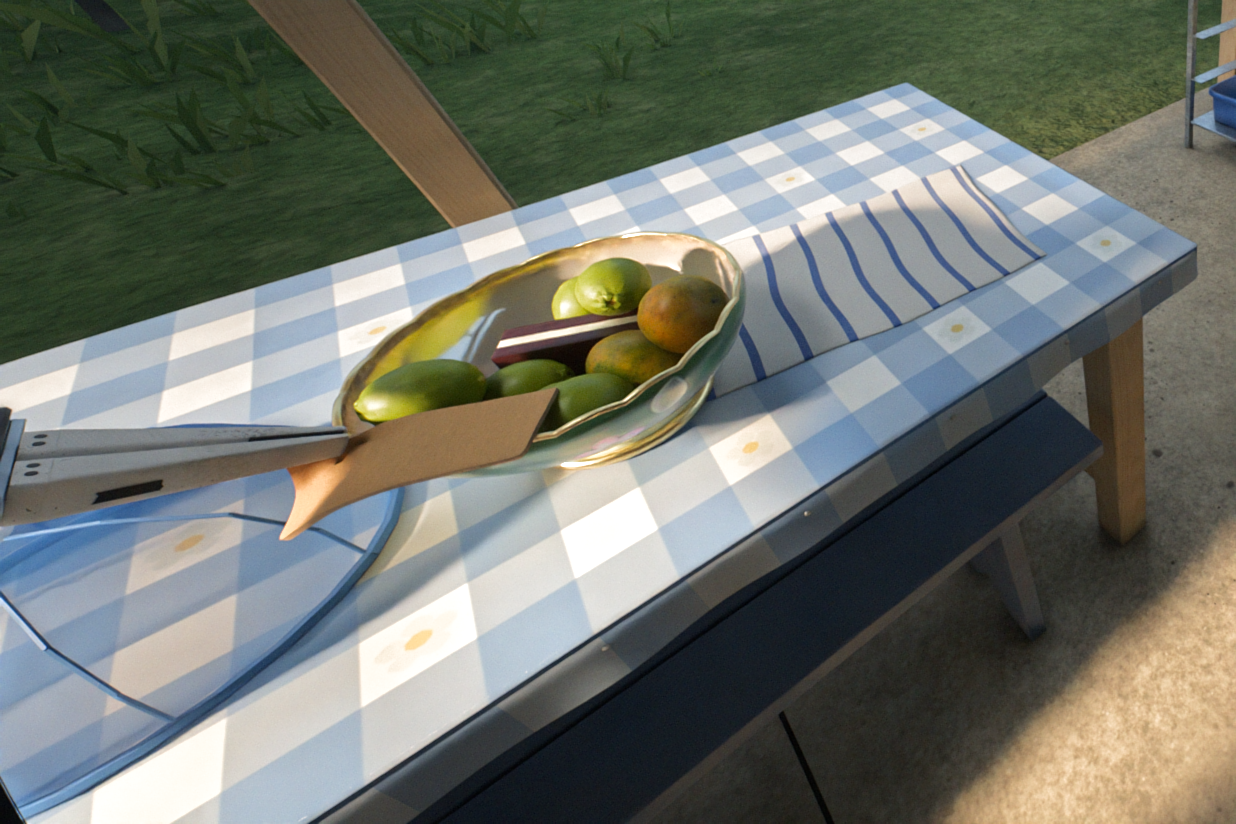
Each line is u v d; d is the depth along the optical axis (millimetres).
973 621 1249
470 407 572
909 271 912
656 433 692
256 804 486
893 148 1185
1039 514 1416
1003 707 1141
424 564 608
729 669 807
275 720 523
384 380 590
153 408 760
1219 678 1169
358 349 820
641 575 591
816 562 905
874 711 1142
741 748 1110
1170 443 1551
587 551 610
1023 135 2802
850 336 814
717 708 777
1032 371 807
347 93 1139
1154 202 2338
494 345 718
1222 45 2812
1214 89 2511
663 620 594
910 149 1181
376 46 1136
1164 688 1159
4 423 463
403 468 528
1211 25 3809
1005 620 1250
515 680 534
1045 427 1072
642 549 610
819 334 819
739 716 770
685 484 660
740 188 1089
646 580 588
